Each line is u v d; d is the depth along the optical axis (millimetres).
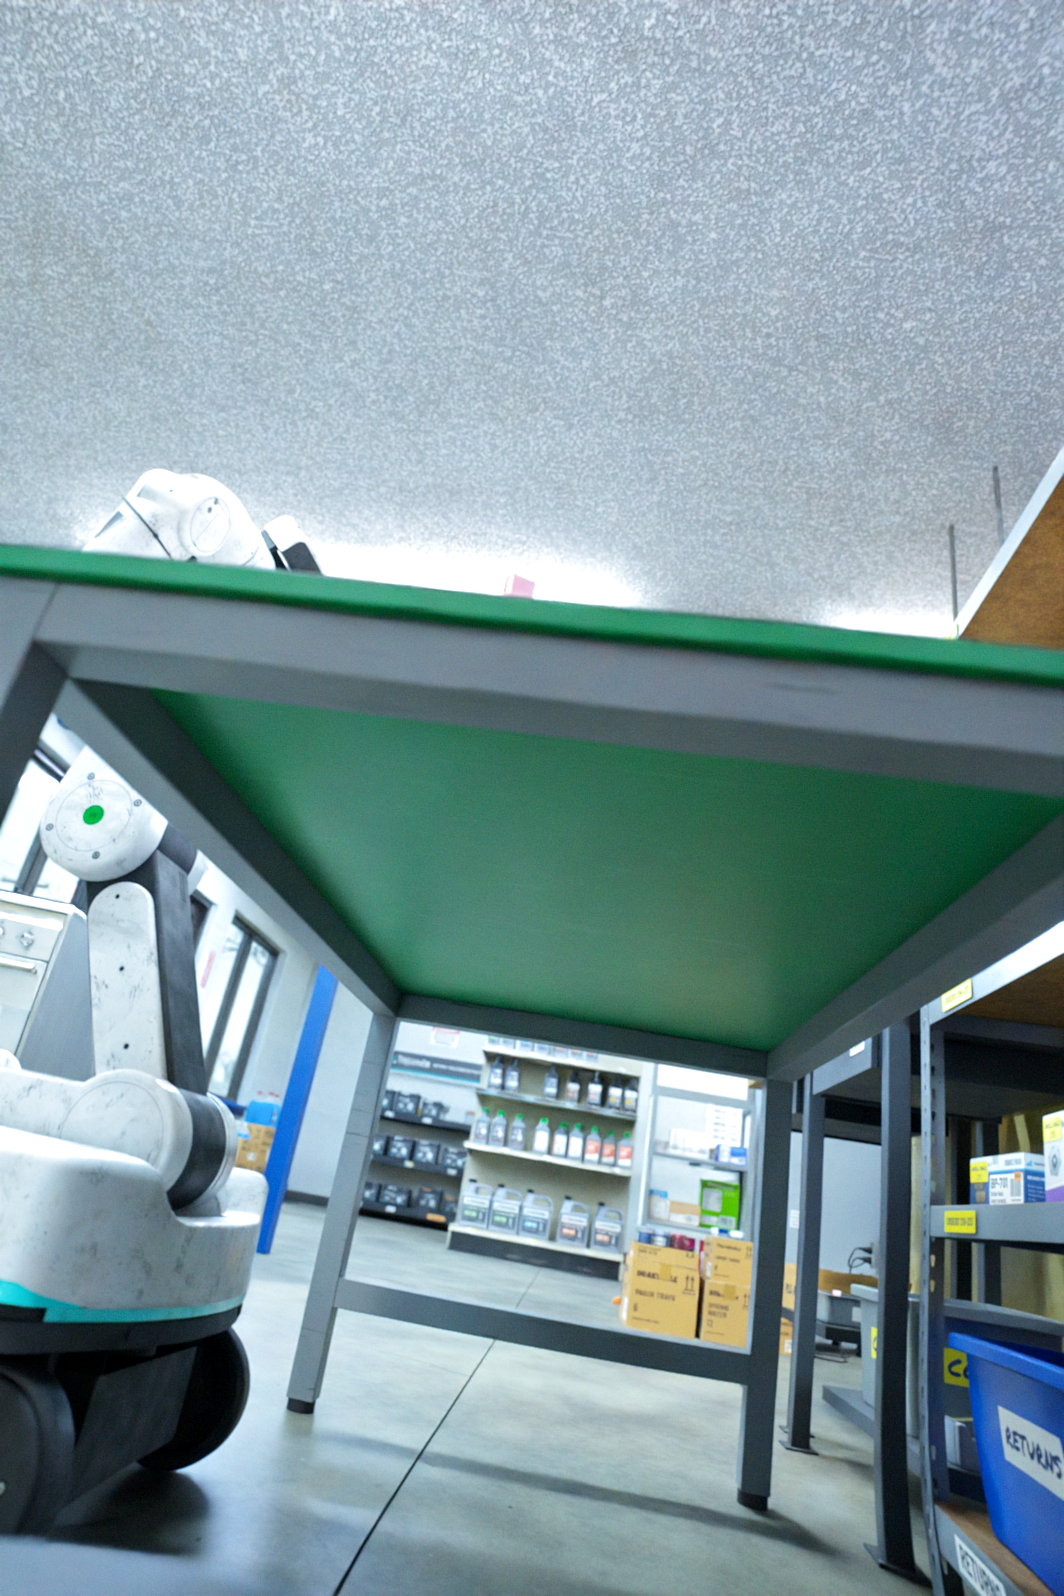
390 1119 9212
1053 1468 1071
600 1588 1037
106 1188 870
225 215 2527
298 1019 9711
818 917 985
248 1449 1275
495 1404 1856
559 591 3852
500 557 3713
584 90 2088
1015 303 2382
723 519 3314
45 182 2513
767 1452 1453
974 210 2185
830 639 550
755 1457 1451
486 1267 5332
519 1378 2182
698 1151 4330
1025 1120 2159
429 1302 1577
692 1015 1549
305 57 2117
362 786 861
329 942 1303
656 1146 4469
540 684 559
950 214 2203
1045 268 2282
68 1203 836
